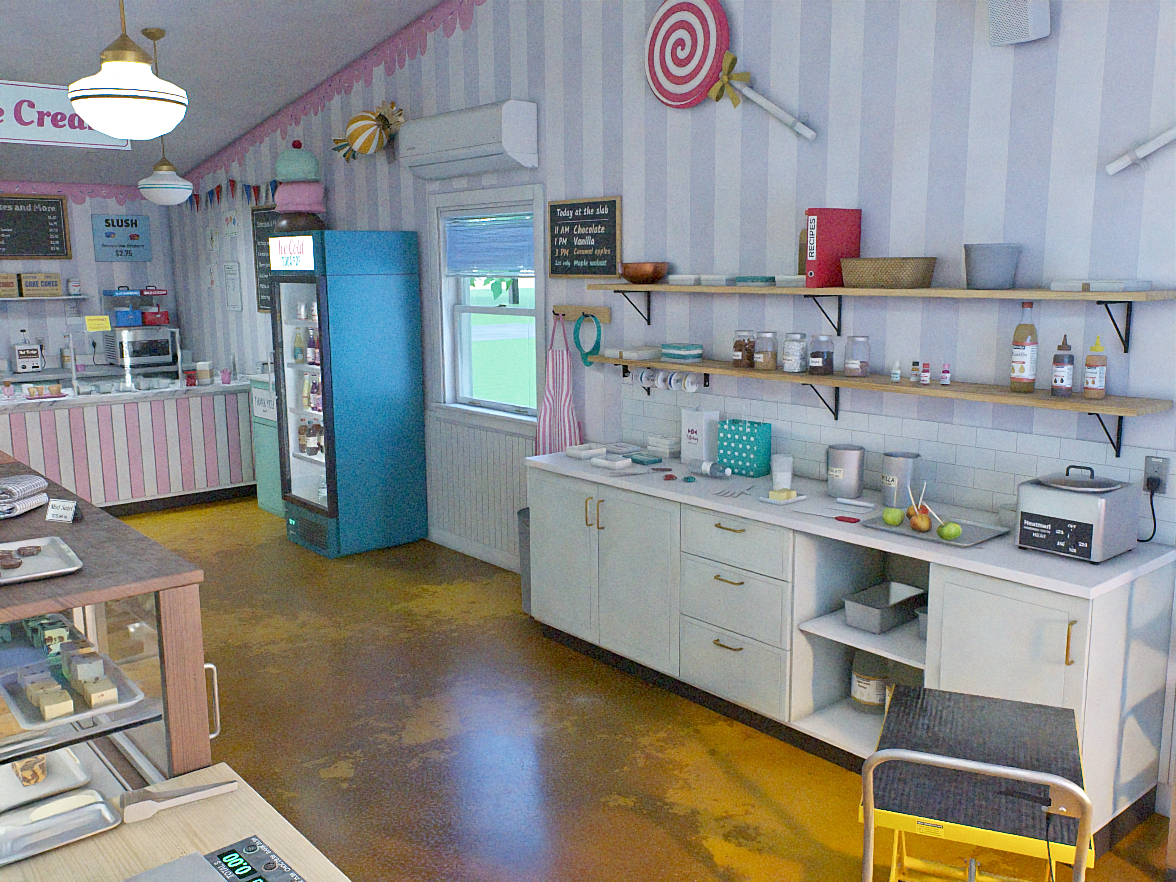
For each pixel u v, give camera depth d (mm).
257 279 8419
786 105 4223
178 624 1843
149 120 2811
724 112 4476
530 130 5434
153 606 5555
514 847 3237
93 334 9517
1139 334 3286
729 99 4447
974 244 3428
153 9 5670
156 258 9792
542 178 5480
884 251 3952
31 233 9087
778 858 3165
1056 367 3315
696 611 4101
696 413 4564
